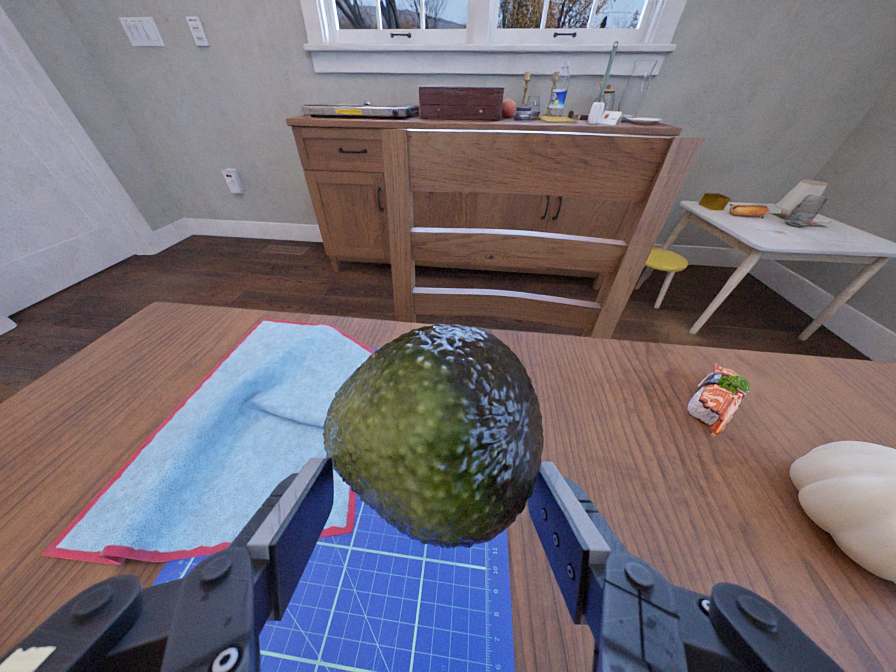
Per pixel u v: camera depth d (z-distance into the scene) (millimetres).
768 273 1874
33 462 230
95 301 1674
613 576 60
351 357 315
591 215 1516
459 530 73
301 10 1470
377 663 151
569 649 157
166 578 176
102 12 1566
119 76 1751
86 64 1691
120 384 290
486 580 176
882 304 1362
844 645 159
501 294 518
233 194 2160
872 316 1392
